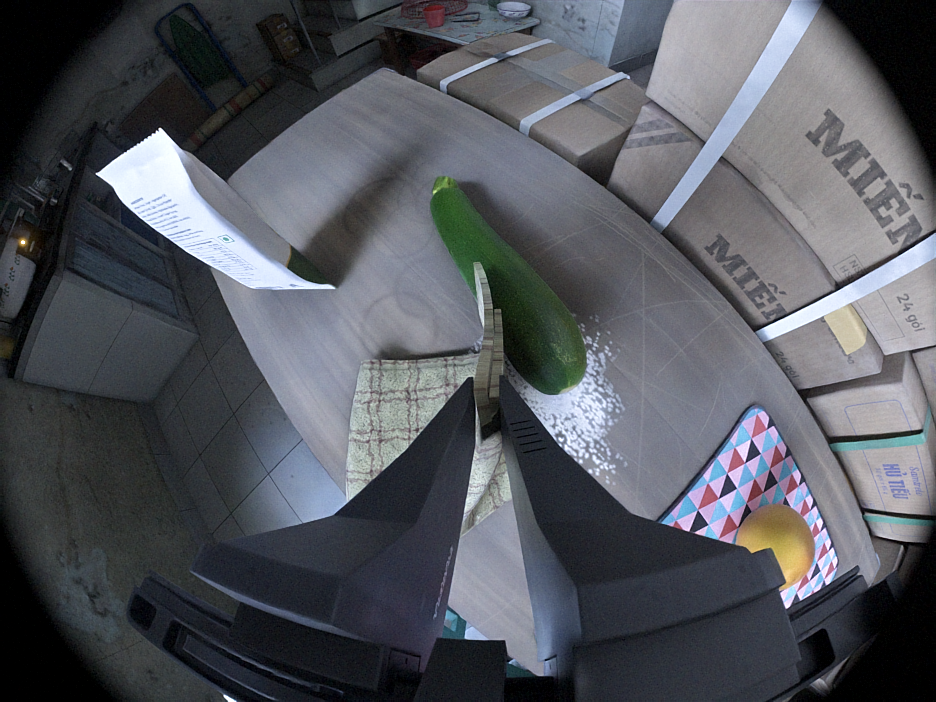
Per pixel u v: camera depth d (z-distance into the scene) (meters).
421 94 0.313
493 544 0.199
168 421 1.079
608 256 0.243
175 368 1.128
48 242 0.436
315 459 1.004
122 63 0.691
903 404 0.106
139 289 0.877
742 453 0.192
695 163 0.183
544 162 0.271
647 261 0.240
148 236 1.190
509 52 0.362
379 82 0.330
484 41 0.381
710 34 0.099
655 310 0.229
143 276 0.942
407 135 0.294
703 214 0.217
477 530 0.202
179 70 1.078
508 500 0.198
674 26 0.113
